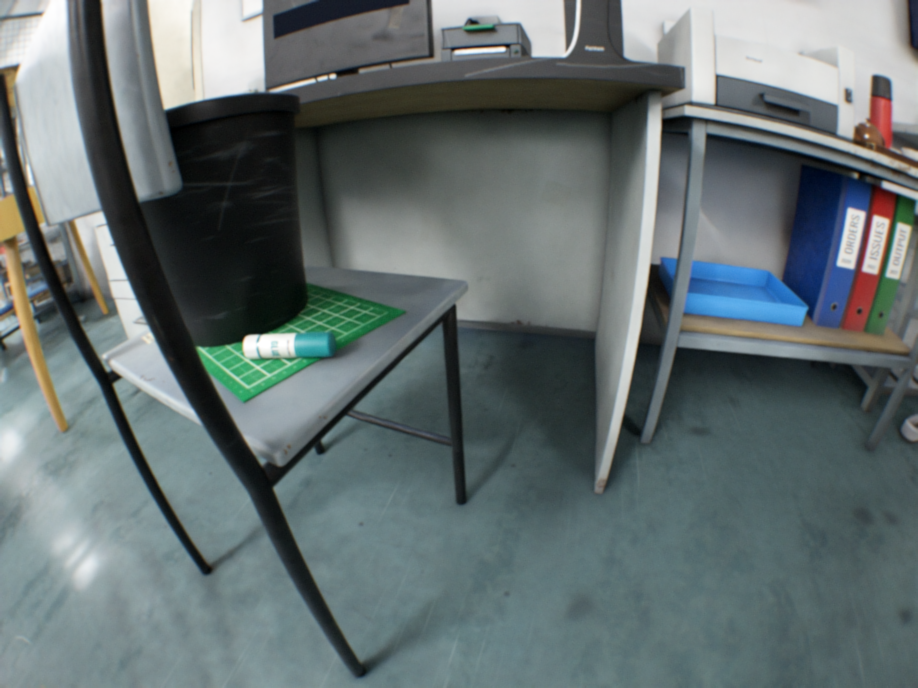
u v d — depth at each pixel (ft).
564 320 4.161
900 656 0.836
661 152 3.296
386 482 2.689
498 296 4.228
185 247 1.161
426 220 4.032
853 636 1.132
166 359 0.658
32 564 1.506
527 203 3.699
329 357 1.307
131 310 2.946
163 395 1.123
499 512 2.438
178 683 1.224
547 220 3.726
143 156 0.525
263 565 2.024
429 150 3.679
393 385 3.738
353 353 1.325
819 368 3.538
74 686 0.914
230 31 3.570
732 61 1.634
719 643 1.437
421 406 3.450
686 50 1.788
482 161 3.612
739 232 3.402
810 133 1.559
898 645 0.905
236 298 1.323
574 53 1.843
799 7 2.089
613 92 1.662
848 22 1.917
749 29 2.427
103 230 2.599
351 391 1.170
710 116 1.731
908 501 1.748
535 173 3.544
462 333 4.599
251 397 1.101
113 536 1.980
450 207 3.907
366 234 4.272
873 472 2.128
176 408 1.101
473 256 4.091
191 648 1.437
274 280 1.419
